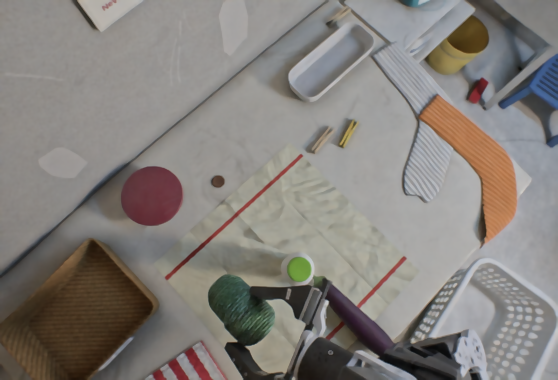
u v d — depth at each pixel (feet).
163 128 2.474
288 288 1.362
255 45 2.538
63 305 2.224
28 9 1.169
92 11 1.314
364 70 2.660
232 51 2.372
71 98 1.624
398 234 2.384
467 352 1.427
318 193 2.437
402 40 2.877
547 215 5.435
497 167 2.485
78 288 2.252
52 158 1.831
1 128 1.436
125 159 2.413
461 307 5.087
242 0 2.026
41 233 2.284
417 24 2.917
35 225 2.161
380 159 2.503
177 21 1.772
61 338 2.176
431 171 2.471
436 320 4.244
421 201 2.438
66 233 2.348
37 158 1.740
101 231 2.356
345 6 2.976
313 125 2.554
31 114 1.503
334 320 2.245
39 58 1.328
